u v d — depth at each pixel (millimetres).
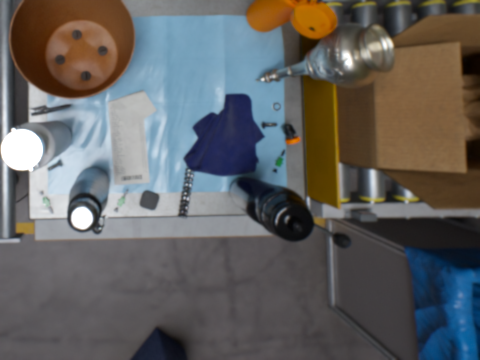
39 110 602
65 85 746
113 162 747
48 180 746
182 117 753
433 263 1024
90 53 749
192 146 745
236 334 1565
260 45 759
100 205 523
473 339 954
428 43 590
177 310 1566
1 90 756
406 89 583
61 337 1558
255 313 1569
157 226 844
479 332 1290
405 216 759
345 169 749
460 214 757
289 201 530
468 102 666
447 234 1302
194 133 752
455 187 546
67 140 672
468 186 547
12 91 764
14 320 1559
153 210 746
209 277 1572
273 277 1575
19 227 1573
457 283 961
